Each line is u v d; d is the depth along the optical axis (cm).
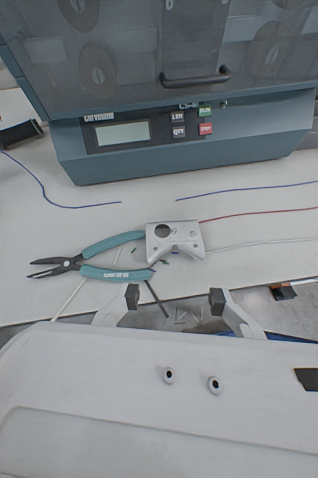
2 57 16.6
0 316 20.5
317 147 32.4
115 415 6.3
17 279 22.7
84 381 7.3
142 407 6.5
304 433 5.7
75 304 20.8
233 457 5.5
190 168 30.0
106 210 27.7
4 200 29.9
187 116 24.5
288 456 5.4
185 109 24.2
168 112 24.2
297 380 7.0
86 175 28.0
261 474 5.2
